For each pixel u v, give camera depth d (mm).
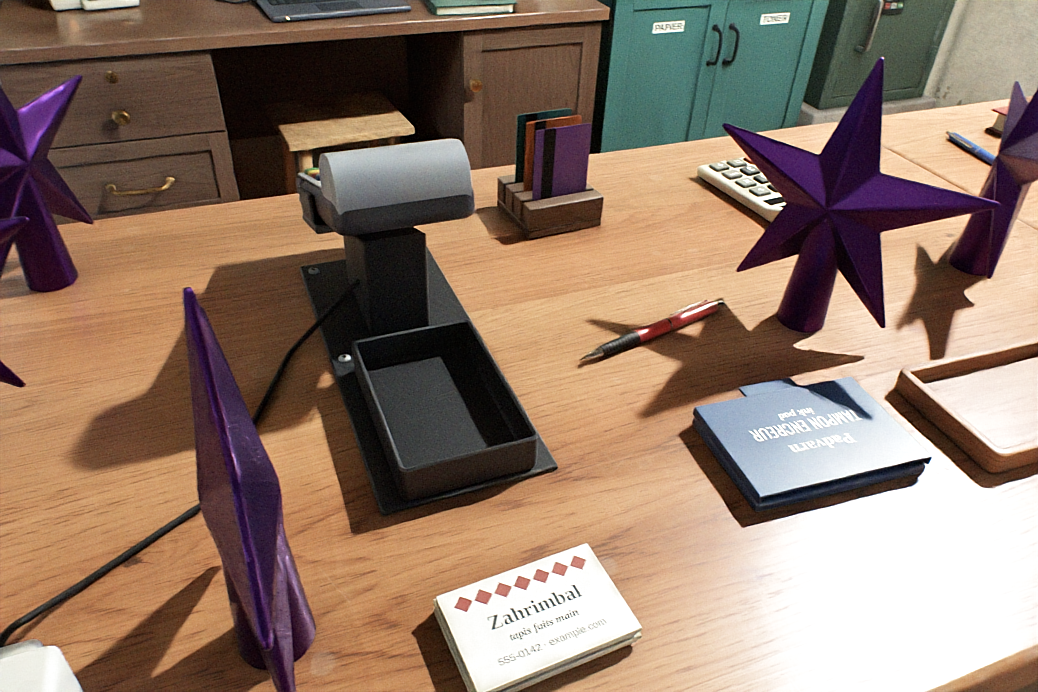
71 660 367
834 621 398
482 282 641
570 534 437
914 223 523
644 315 611
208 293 614
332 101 2224
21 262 597
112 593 397
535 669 356
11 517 433
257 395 520
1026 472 488
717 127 2486
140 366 540
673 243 703
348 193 456
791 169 554
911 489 473
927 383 545
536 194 695
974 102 3278
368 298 547
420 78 2330
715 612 400
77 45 1604
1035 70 3014
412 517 442
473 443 481
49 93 586
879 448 478
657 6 2169
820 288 577
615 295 632
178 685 359
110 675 362
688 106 2408
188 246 670
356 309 597
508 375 546
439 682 365
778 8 2324
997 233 626
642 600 404
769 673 374
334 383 533
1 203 552
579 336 586
